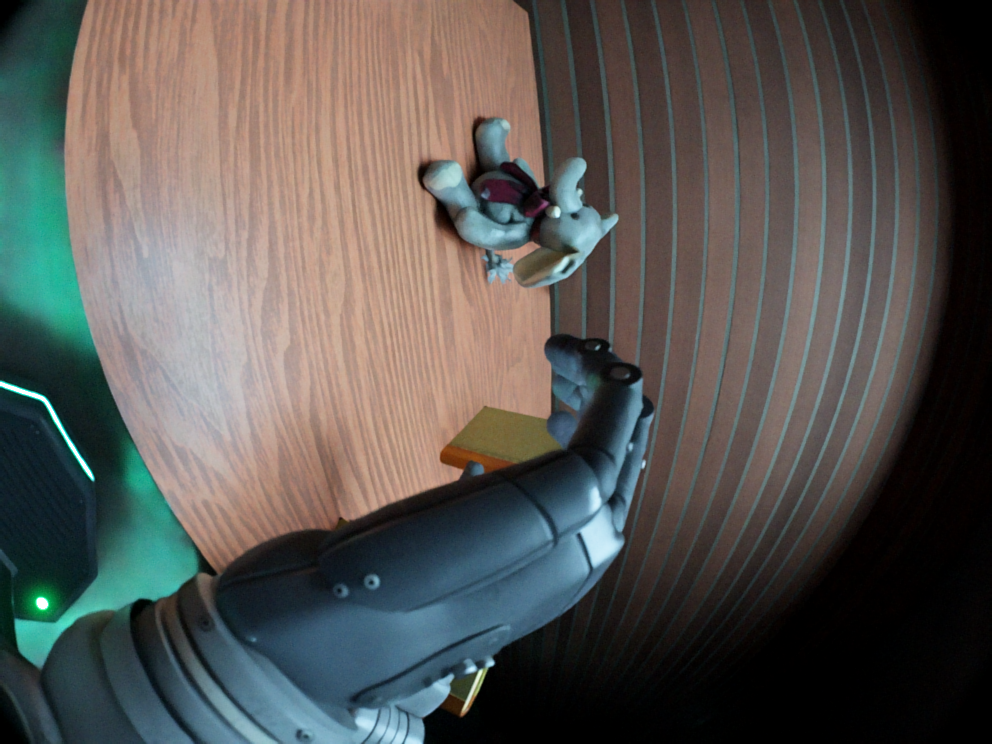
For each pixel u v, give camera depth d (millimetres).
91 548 407
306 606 58
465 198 470
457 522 70
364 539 67
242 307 277
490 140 511
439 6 379
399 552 66
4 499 225
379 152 375
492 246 503
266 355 306
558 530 75
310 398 358
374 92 342
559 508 75
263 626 53
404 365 482
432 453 566
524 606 77
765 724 1276
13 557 212
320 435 375
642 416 124
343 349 389
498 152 525
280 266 303
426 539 68
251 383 296
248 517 299
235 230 256
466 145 514
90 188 134
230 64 194
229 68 195
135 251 182
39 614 226
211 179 223
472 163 536
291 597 59
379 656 60
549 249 498
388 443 474
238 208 252
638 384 107
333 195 337
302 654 54
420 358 509
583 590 97
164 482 223
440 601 68
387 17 315
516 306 747
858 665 767
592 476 80
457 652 70
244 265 271
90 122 112
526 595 77
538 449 568
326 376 373
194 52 160
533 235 518
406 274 457
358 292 394
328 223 340
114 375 182
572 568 81
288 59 239
